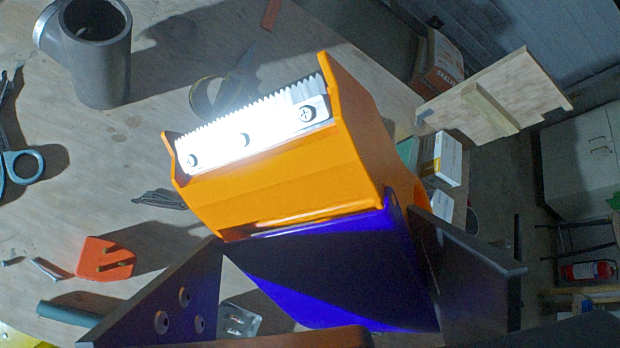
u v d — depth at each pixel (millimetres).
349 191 93
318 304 139
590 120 2402
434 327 130
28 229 333
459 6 2079
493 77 584
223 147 102
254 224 132
